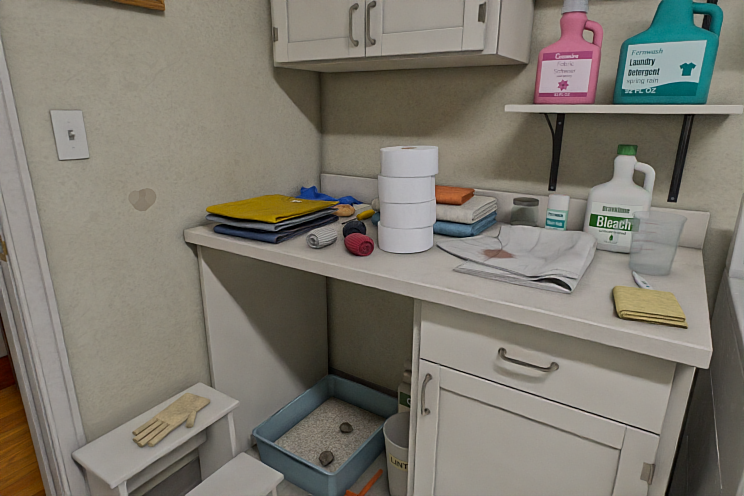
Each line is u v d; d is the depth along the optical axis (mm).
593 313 849
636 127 1284
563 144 1396
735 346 820
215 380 1594
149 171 1294
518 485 1038
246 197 1606
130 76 1207
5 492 1585
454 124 1567
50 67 1054
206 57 1384
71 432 1219
